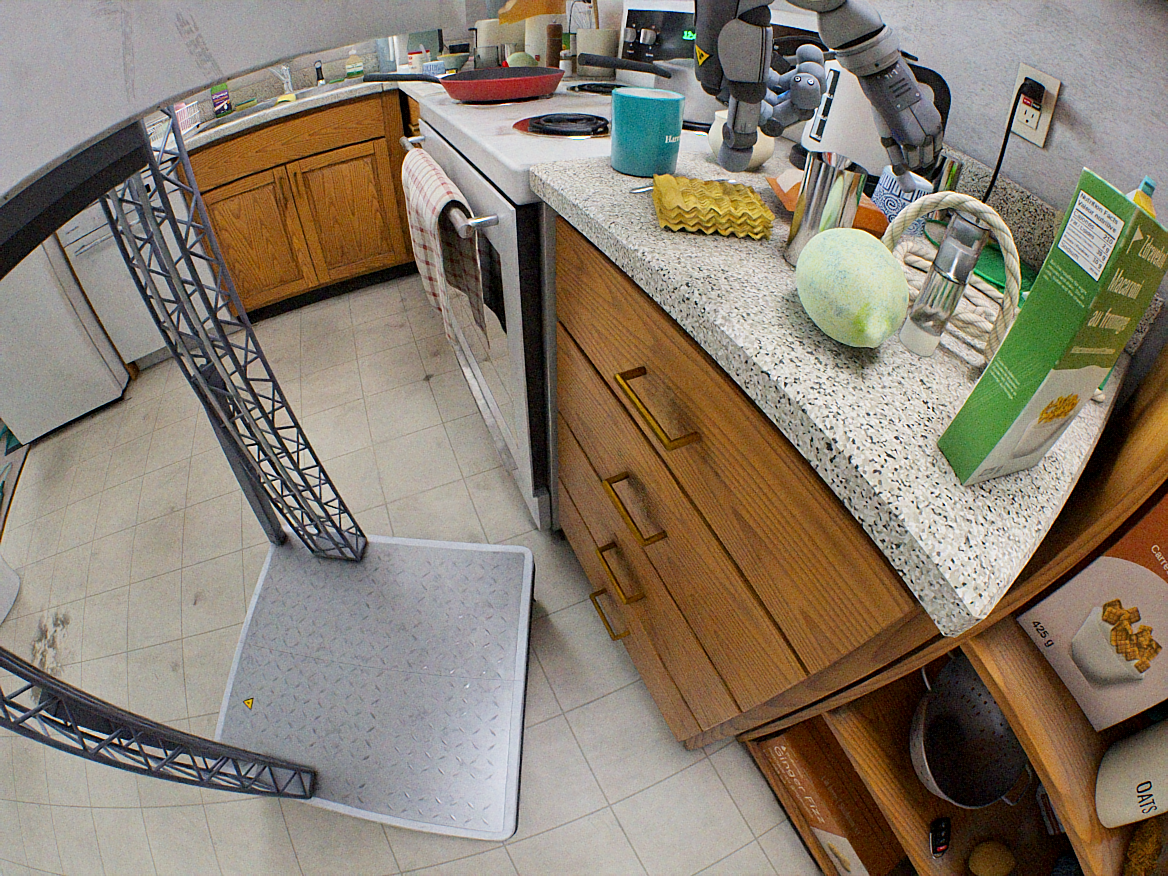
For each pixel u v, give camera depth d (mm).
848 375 271
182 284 446
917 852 371
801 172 454
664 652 684
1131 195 220
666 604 619
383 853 671
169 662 888
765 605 391
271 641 812
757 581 395
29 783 477
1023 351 161
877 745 505
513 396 906
